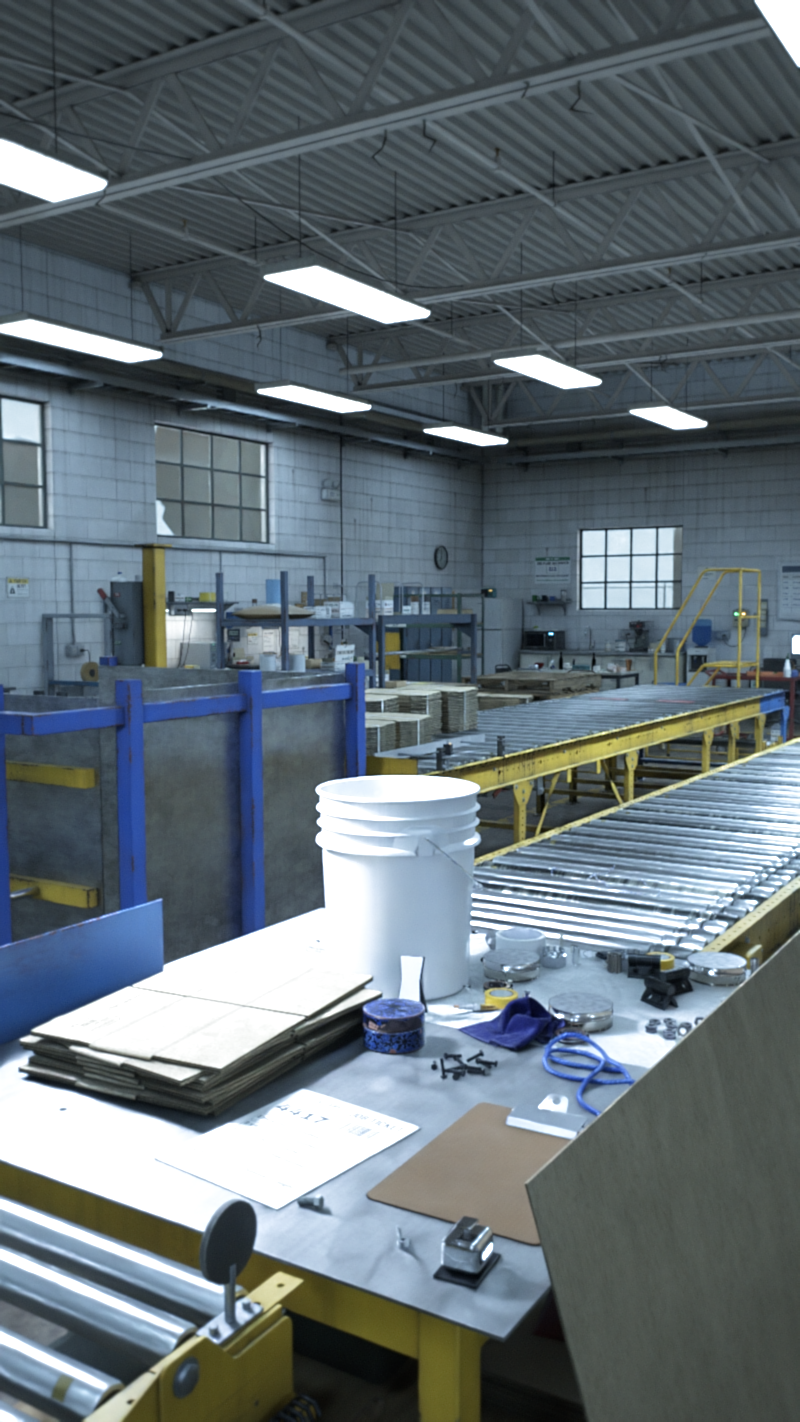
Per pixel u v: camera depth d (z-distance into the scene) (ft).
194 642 42.037
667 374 55.581
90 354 37.122
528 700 37.231
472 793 7.102
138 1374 6.708
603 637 58.218
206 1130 5.329
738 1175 5.599
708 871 10.547
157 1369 3.682
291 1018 6.097
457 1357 4.091
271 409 46.203
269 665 26.963
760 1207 5.715
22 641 36.683
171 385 41.699
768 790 15.199
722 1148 5.529
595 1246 4.384
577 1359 4.097
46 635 36.952
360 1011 6.546
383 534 53.498
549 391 58.741
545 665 57.859
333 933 7.201
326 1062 6.121
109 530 39.527
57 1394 3.598
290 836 14.810
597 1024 6.503
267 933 8.535
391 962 6.984
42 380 36.907
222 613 27.301
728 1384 4.972
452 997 7.123
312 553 49.068
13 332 32.447
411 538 55.516
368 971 7.028
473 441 54.221
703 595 55.460
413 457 55.362
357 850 6.926
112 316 39.237
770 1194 5.856
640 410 45.984
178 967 6.968
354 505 51.477
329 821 7.112
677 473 55.682
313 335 48.496
